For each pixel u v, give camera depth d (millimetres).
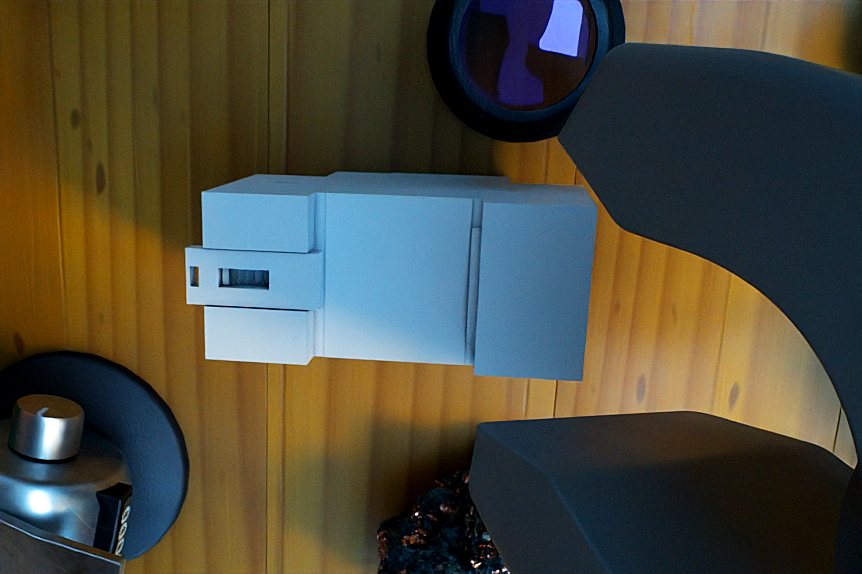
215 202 210
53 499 249
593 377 279
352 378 286
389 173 266
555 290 206
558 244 203
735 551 154
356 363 285
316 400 289
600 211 267
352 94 264
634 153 140
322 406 289
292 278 213
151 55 266
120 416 289
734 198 122
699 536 154
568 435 178
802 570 153
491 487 171
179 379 291
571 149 154
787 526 165
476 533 255
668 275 270
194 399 293
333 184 233
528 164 265
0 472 249
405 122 265
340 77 263
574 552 147
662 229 133
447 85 225
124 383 288
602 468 161
